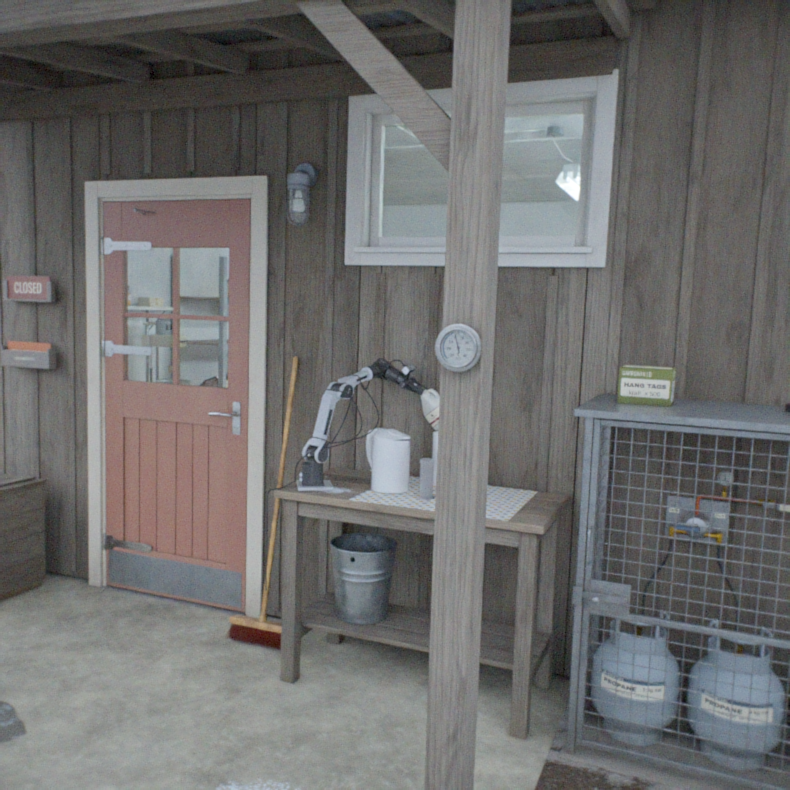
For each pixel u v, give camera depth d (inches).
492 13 63.48
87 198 157.80
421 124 67.55
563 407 126.49
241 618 139.69
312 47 119.35
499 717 117.60
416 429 136.49
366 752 107.15
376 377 133.62
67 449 167.07
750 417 98.99
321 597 137.81
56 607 154.15
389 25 125.98
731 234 115.03
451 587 69.28
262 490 148.50
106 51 144.96
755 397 115.51
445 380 67.76
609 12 101.69
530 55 121.76
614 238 121.21
